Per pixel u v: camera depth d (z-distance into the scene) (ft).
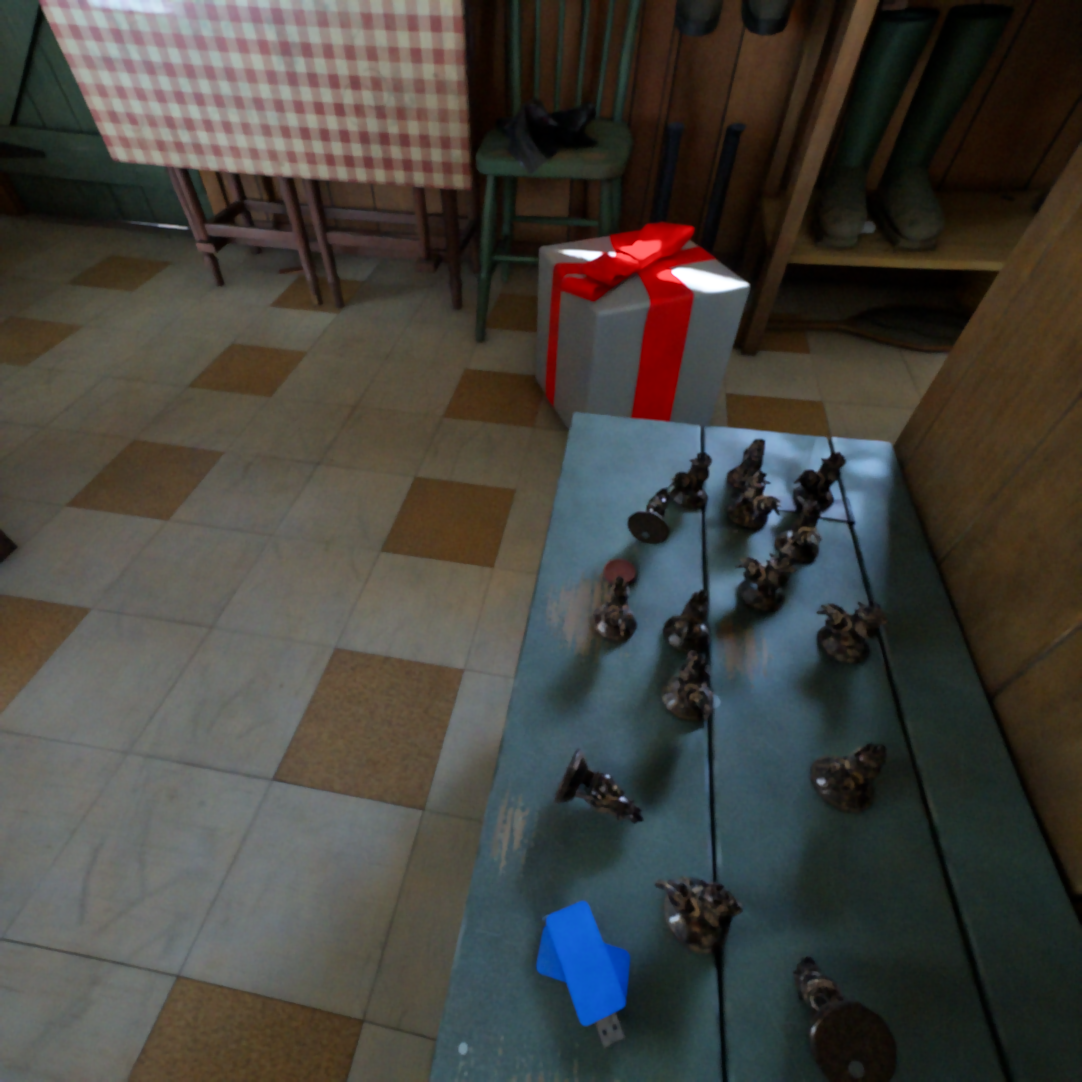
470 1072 1.059
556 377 4.671
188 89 4.897
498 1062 1.066
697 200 6.067
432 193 6.493
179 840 2.711
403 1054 2.221
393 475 4.377
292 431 4.742
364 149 4.930
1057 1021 1.115
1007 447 1.617
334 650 3.364
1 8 6.167
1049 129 5.286
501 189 6.332
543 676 1.569
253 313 6.057
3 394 5.082
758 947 1.175
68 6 4.693
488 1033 1.092
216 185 6.854
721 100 5.490
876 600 1.730
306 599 3.611
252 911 2.522
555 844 1.295
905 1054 1.080
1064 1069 1.075
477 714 3.094
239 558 3.839
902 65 4.483
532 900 1.226
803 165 4.372
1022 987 1.145
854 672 1.573
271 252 7.051
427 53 4.409
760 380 5.165
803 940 1.183
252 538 3.957
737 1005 1.118
